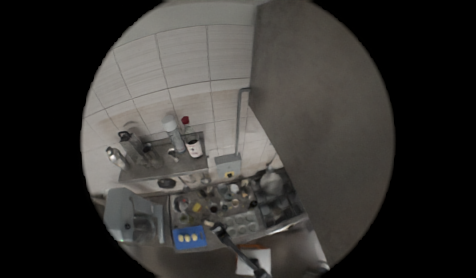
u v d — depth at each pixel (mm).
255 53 431
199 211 1175
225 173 1060
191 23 301
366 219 117
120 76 333
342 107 164
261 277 495
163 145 688
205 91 546
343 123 169
